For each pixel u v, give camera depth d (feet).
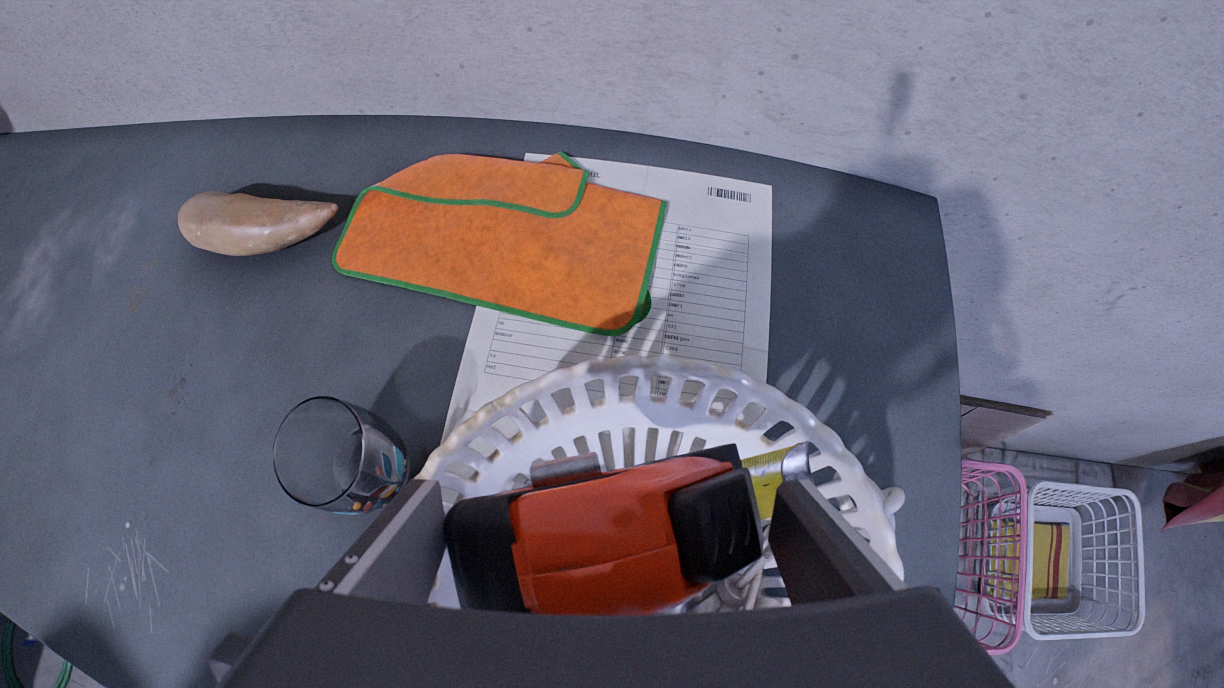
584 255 1.150
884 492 0.734
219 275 1.184
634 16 0.983
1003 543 3.114
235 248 1.095
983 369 2.317
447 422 1.040
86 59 1.137
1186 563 3.203
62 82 1.241
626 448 1.023
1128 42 0.659
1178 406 2.147
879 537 0.646
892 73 0.959
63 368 1.075
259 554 0.921
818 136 1.211
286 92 1.317
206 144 1.388
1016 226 1.289
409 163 1.305
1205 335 1.442
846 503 0.836
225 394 1.057
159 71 1.211
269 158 1.341
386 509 0.329
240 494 0.969
